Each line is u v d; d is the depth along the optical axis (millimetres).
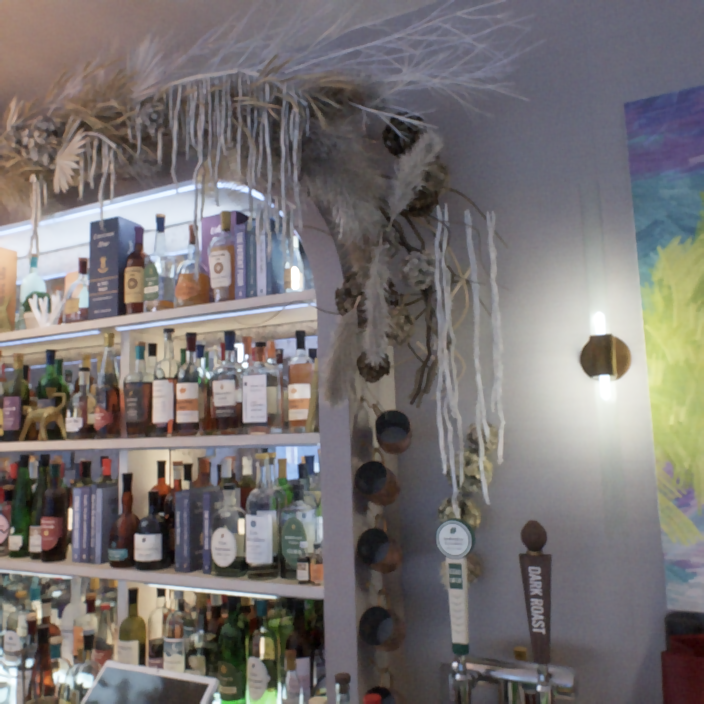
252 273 1769
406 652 1763
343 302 1567
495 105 1804
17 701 1909
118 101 1789
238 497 1897
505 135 1783
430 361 1814
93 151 1775
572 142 1702
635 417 1571
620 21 1678
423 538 1773
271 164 1512
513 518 1673
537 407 1674
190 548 1796
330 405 1601
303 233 1685
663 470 1494
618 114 1658
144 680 1579
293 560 1662
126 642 1873
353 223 1451
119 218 2011
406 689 1750
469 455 1625
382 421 1641
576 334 1650
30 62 2157
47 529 2007
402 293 1735
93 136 1838
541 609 1322
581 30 1720
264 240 1760
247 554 1687
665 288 1530
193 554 1805
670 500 1482
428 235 1854
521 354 1706
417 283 1539
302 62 2107
